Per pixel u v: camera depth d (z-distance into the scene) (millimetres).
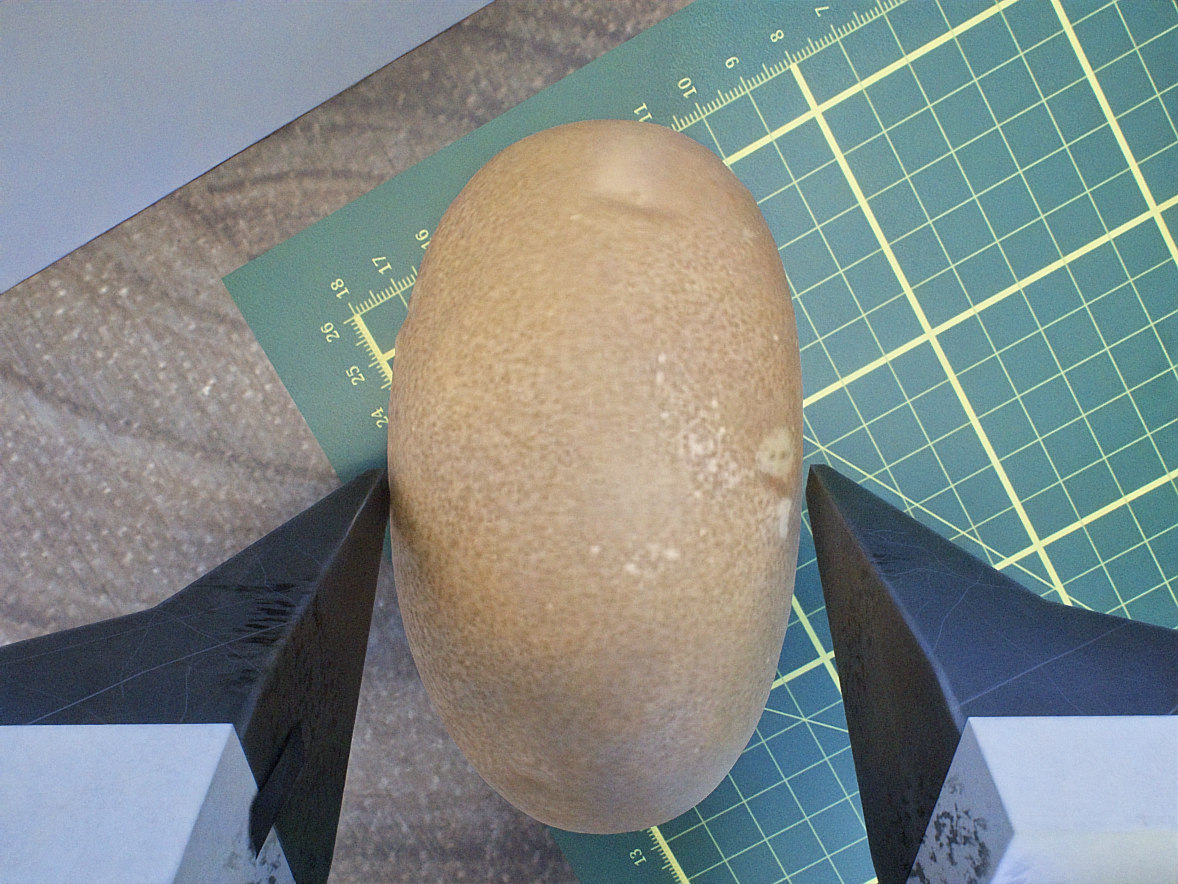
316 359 185
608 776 131
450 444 128
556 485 123
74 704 86
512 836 200
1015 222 181
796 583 190
